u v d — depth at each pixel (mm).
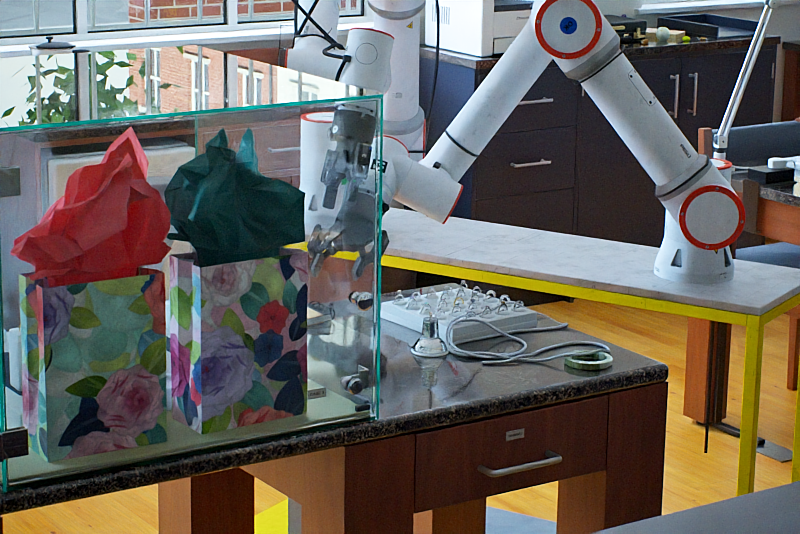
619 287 3576
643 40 6966
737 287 3568
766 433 5613
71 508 4953
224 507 3246
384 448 2806
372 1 3790
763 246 5797
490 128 3574
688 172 3425
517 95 3560
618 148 6947
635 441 3080
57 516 4898
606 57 3379
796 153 5831
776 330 6670
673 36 7130
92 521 4869
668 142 3419
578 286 3625
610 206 6983
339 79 3429
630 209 7039
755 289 3556
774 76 7300
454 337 3172
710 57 7101
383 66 3337
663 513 4987
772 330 6669
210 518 3235
